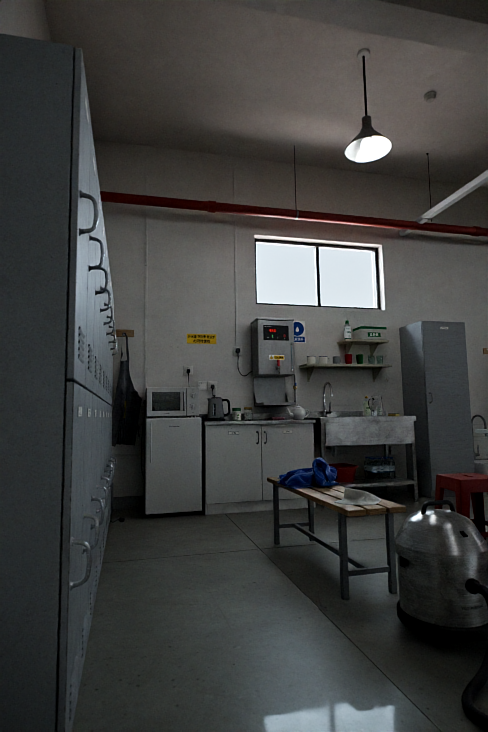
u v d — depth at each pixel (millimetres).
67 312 1129
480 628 1649
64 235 1134
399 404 5108
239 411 4495
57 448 1077
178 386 4548
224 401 4642
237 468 4100
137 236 4613
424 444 4743
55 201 1138
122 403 4267
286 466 4210
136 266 4578
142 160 4711
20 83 1149
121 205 4609
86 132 1343
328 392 4922
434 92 4008
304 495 2568
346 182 5255
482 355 5440
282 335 4586
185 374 4545
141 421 4427
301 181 5119
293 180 5097
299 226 5053
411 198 5442
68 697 1073
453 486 2756
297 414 4346
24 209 1118
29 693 1010
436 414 4727
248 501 4092
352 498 2292
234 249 4832
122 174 4646
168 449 3970
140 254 4601
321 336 4973
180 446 3997
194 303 4678
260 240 5023
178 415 4105
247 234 4897
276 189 5036
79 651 1315
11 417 1061
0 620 1012
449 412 4766
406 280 5303
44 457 1069
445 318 5373
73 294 1126
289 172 5096
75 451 1153
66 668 1035
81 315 1259
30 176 1130
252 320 4806
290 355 4587
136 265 4579
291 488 2715
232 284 4797
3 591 1019
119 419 4292
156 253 4641
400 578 1823
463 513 2658
